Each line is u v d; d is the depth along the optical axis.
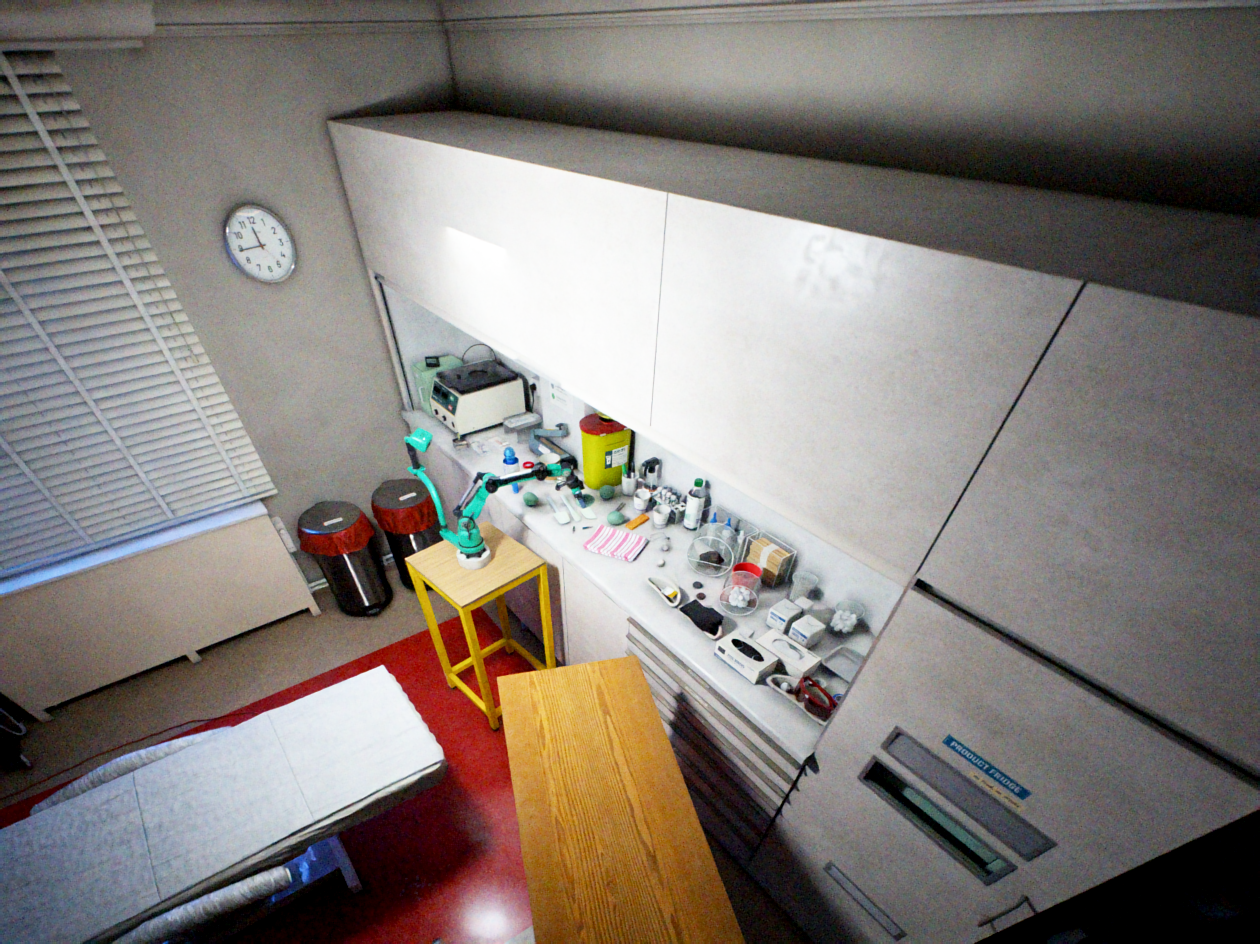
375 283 2.721
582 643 2.708
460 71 2.368
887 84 1.252
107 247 2.126
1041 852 1.186
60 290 2.148
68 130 1.920
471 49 2.254
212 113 2.114
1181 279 0.724
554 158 1.500
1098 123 1.034
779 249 1.028
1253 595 0.735
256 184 2.301
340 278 2.661
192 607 3.084
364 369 2.973
